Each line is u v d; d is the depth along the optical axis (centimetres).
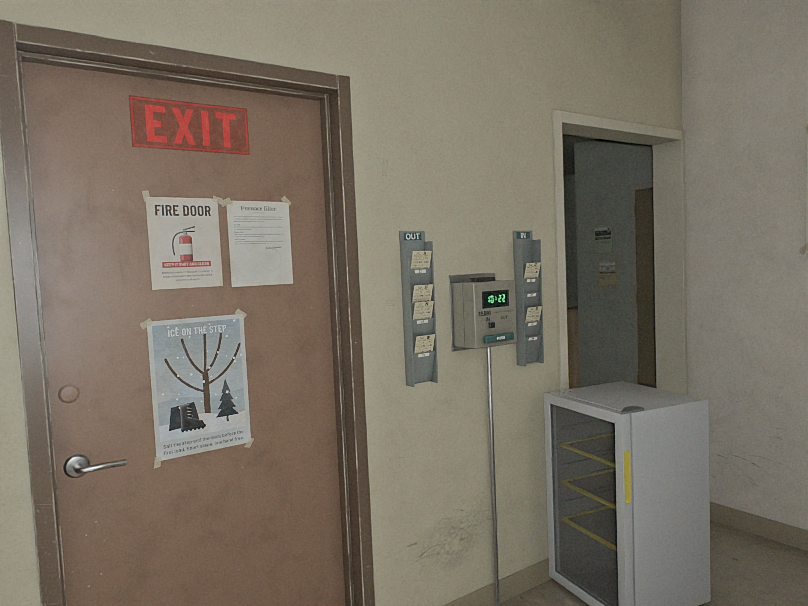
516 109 257.3
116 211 179.2
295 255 212.4
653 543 237.3
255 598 207.7
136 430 184.2
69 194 172.1
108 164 177.6
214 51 184.0
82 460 175.1
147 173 183.8
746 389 311.6
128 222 181.2
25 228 156.5
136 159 181.9
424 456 234.6
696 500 245.9
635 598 235.1
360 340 215.2
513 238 257.8
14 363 157.1
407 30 224.2
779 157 291.0
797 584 264.6
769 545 300.6
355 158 213.2
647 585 237.0
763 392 305.0
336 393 221.2
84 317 175.2
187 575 194.2
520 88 258.2
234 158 198.9
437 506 239.1
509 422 260.4
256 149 203.1
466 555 248.6
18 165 155.3
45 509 161.0
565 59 273.8
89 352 176.2
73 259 173.1
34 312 158.2
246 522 205.0
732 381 317.2
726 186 312.3
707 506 248.6
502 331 238.4
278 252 208.5
